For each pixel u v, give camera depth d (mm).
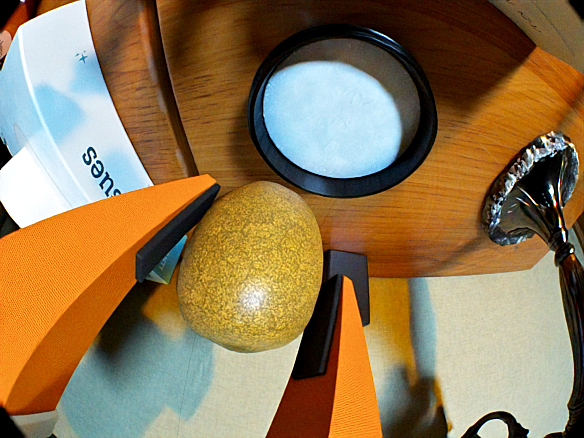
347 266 178
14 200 52
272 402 155
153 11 61
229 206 53
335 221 159
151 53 76
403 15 56
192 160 143
